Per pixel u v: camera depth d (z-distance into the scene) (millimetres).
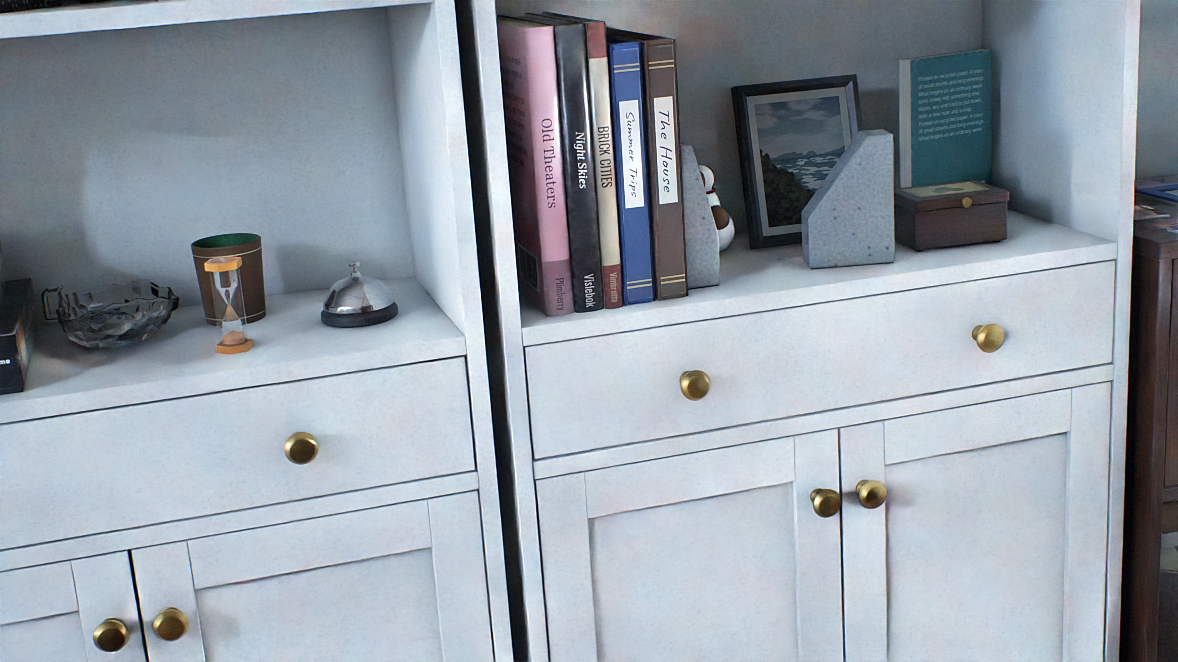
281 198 1753
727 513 1693
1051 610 1859
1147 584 1853
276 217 1757
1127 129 1711
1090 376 1780
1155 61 2083
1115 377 1789
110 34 1656
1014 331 1735
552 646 1660
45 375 1508
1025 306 1731
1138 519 1851
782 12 1877
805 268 1725
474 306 1536
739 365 1643
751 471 1680
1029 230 1834
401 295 1731
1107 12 1703
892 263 1719
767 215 1832
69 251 1699
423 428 1555
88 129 1673
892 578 1779
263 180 1742
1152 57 2080
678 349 1617
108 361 1542
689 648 1721
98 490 1473
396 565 1592
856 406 1701
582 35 1529
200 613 1542
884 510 1743
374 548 1571
